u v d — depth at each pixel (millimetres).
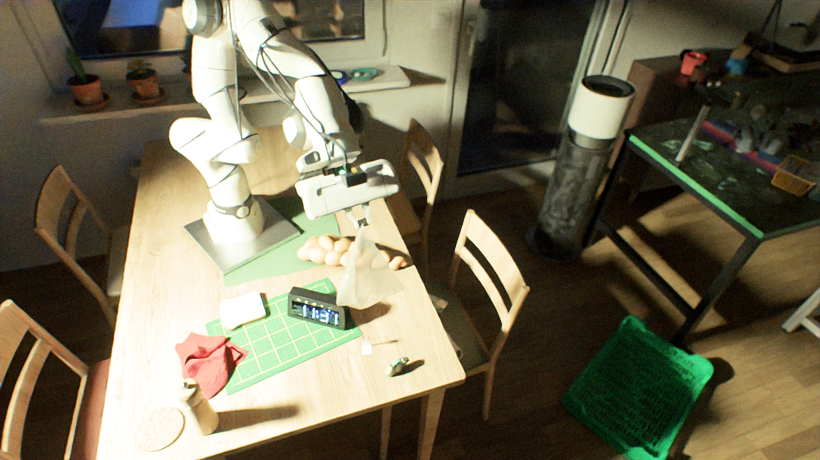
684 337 2094
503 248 1455
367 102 2279
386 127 2410
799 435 1868
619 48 2579
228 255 1420
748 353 2151
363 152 2374
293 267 1419
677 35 2657
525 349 2109
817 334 2113
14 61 1694
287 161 1841
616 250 2630
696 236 2754
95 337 2047
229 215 1395
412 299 1349
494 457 1746
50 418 1774
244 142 1229
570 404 1887
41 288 2233
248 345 1205
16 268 2235
